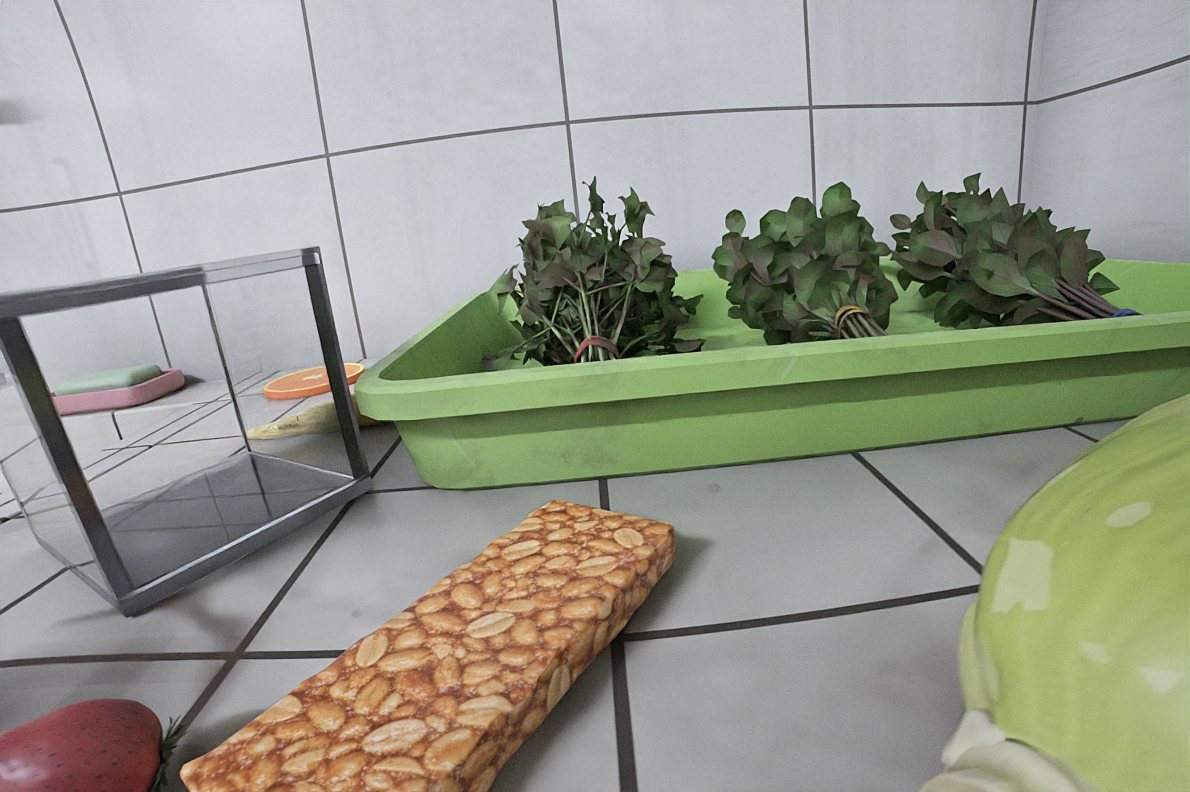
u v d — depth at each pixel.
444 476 0.224
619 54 0.437
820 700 0.113
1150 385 0.215
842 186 0.353
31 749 0.085
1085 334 0.194
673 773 0.101
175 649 0.144
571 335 0.308
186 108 0.439
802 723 0.108
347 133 0.451
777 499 0.198
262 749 0.094
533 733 0.113
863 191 0.474
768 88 0.446
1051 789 0.054
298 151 0.454
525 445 0.217
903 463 0.213
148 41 0.421
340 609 0.159
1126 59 0.369
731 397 0.211
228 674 0.134
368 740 0.095
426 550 0.188
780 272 0.346
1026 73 0.440
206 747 0.112
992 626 0.067
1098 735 0.054
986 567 0.074
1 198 0.457
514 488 0.228
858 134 0.458
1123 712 0.052
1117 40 0.374
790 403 0.213
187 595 0.169
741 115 0.453
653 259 0.329
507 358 0.346
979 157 0.464
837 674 0.119
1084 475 0.074
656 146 0.461
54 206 0.461
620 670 0.129
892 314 0.467
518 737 0.105
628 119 0.454
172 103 0.437
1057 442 0.213
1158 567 0.056
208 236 0.474
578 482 0.228
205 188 0.461
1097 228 0.409
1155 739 0.050
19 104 0.433
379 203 0.471
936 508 0.179
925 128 0.456
